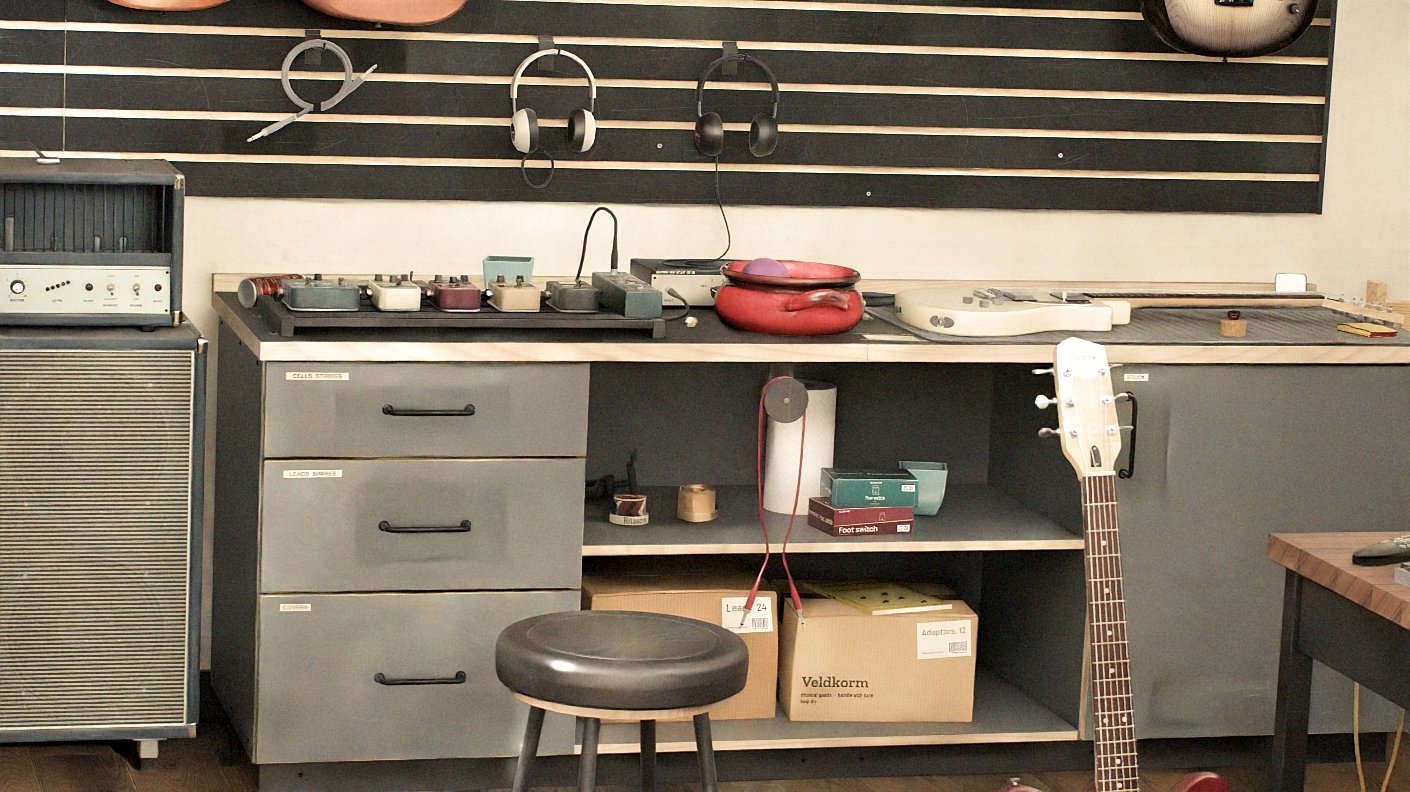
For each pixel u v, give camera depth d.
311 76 6.330
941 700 6.323
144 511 5.969
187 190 6.291
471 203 6.452
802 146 6.582
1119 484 6.235
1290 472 6.320
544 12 6.409
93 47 6.204
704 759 4.659
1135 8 6.712
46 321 5.889
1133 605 6.282
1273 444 6.302
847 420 6.678
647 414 6.570
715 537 6.148
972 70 6.646
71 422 5.910
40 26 6.188
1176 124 6.775
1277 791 4.770
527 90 6.425
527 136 6.336
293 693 5.898
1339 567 4.545
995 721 6.355
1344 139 6.895
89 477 5.934
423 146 6.391
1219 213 6.851
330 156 6.349
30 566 5.933
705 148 6.440
